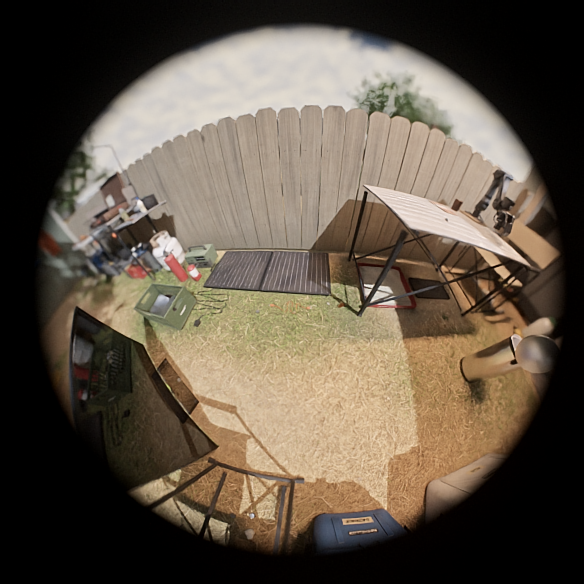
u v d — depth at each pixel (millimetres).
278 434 532
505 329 720
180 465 217
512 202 308
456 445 344
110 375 288
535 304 568
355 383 692
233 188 959
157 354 744
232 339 867
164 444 251
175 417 423
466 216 676
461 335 785
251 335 888
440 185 706
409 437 456
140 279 1284
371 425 537
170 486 254
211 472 364
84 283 1331
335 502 293
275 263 1290
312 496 322
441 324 857
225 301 1044
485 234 488
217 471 374
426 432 448
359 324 925
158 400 432
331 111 517
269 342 861
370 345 827
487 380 519
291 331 886
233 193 993
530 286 639
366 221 1099
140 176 741
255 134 649
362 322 927
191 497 241
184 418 465
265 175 883
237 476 373
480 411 413
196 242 1412
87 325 321
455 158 520
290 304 1042
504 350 359
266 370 752
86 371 193
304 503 298
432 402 546
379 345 822
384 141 602
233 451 457
